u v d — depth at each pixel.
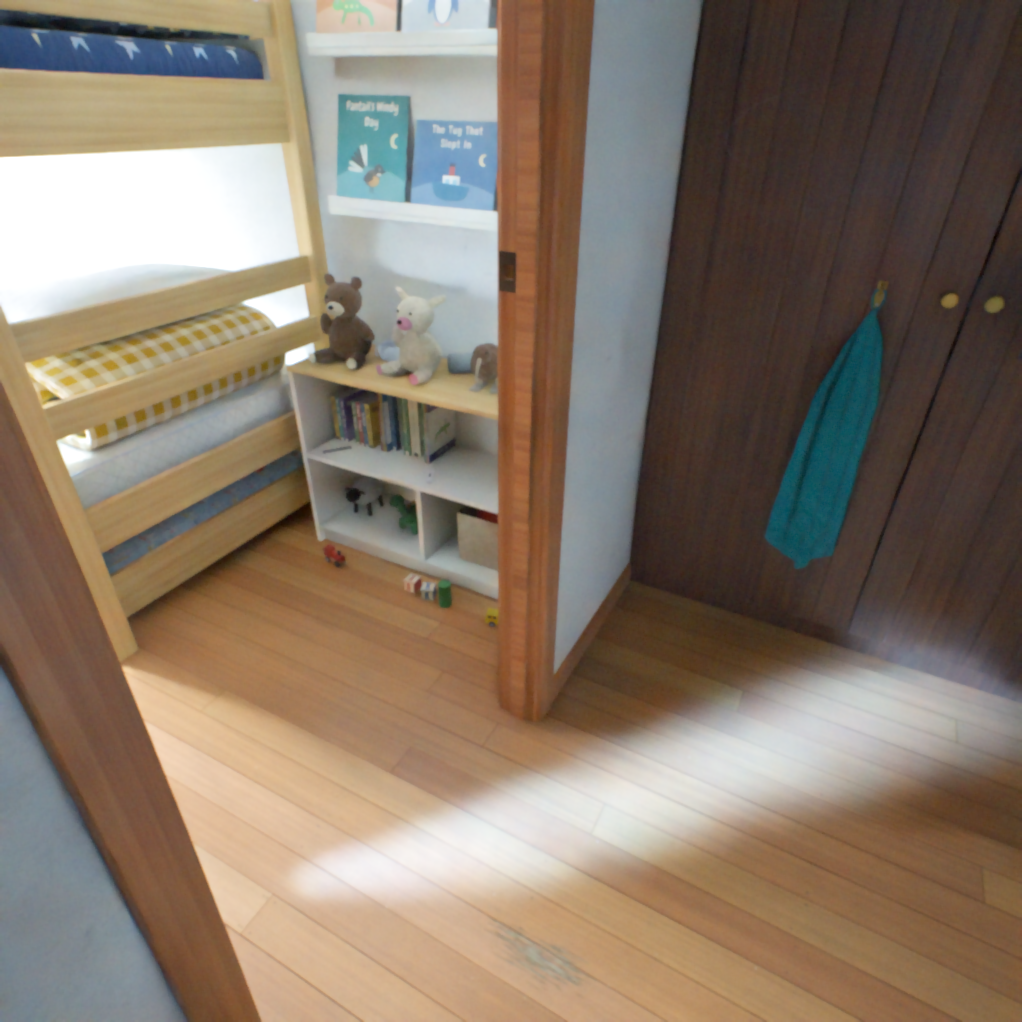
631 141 1.219
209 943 0.730
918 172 1.301
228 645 1.857
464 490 1.918
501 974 1.176
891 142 1.299
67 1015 0.604
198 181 2.198
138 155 2.270
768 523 1.781
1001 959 1.213
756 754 1.566
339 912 1.260
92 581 1.667
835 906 1.281
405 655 1.827
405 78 1.710
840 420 1.512
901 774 1.528
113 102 1.451
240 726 1.622
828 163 1.359
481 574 2.029
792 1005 1.145
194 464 1.859
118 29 1.567
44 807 0.527
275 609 1.986
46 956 0.567
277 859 1.345
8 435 0.424
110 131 1.460
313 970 1.180
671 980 1.171
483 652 1.839
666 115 1.344
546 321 1.118
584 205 1.113
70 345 1.496
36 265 2.835
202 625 1.925
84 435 1.724
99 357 1.707
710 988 1.162
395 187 1.805
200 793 1.469
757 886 1.309
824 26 1.269
